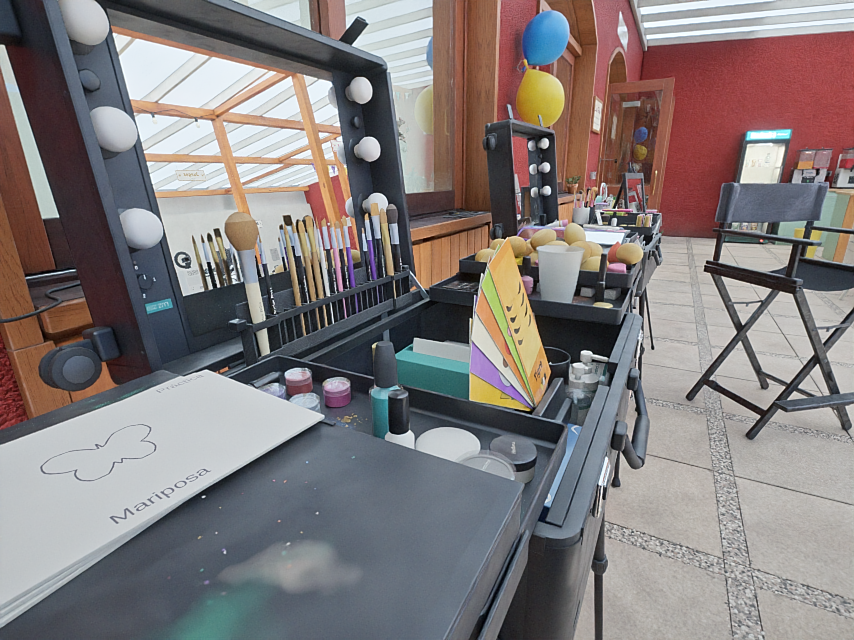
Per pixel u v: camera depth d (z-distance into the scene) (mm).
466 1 2054
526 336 512
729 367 2788
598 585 973
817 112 7153
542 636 327
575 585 322
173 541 216
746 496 1677
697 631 1185
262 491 250
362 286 743
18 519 221
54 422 324
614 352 604
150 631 173
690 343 3193
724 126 7757
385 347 362
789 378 2629
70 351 470
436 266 1849
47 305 670
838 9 6128
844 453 1925
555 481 467
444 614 179
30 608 183
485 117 2182
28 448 280
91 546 204
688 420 2197
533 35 2237
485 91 2148
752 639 1164
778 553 1425
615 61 5919
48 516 223
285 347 605
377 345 365
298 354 662
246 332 555
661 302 4214
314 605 183
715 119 7789
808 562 1390
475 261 938
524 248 921
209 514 233
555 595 314
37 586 186
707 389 2512
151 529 224
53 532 213
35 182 942
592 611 1243
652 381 2614
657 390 2505
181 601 186
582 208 1991
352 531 221
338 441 297
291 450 287
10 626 176
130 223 494
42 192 954
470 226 2153
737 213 2074
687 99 7896
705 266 2206
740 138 7699
